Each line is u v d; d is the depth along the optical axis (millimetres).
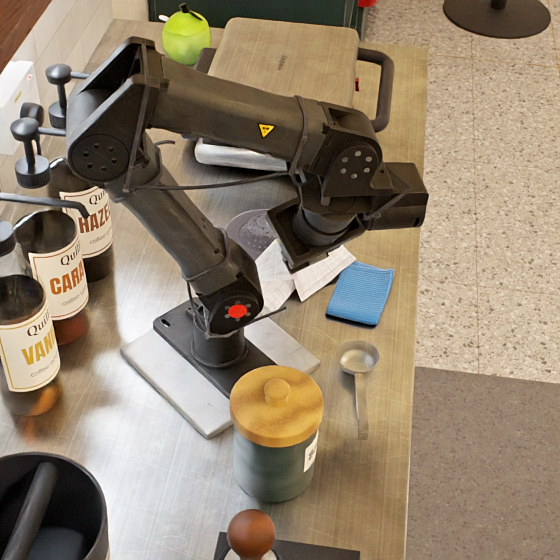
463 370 2362
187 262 1002
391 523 996
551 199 2890
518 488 2105
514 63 3495
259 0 2041
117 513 995
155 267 1281
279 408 947
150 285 1254
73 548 954
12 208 1365
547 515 2055
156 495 1013
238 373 1116
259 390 964
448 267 2646
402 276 1281
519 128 3174
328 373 1149
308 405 952
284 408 947
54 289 1097
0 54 791
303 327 1205
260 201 1393
